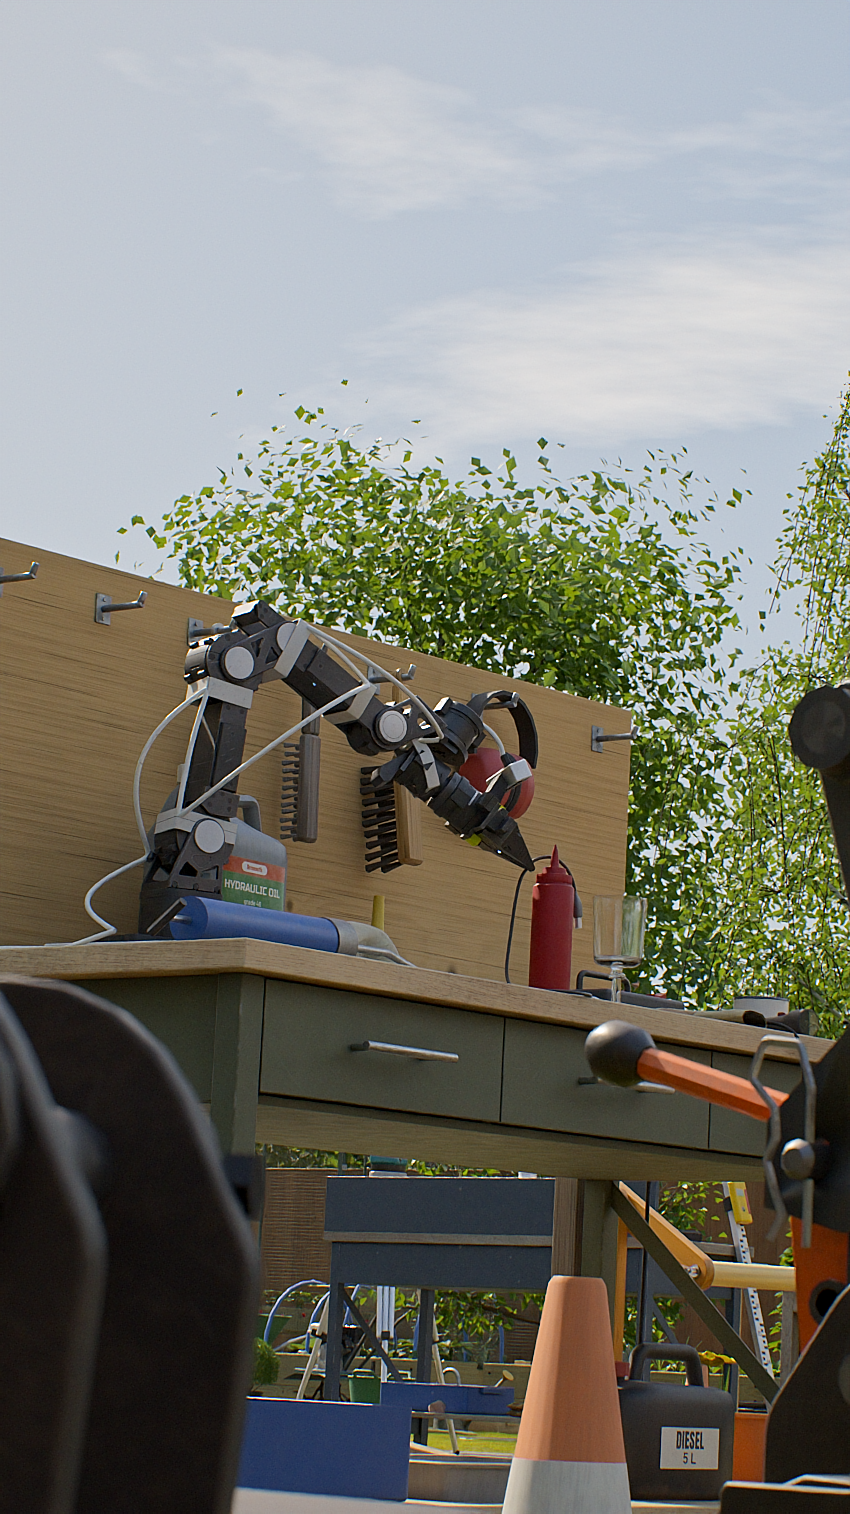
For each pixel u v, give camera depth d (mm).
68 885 4906
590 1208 5717
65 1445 566
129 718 5015
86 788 4944
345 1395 21885
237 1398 680
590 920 5782
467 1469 4828
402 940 5428
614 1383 3063
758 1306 12956
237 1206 692
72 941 4906
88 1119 692
